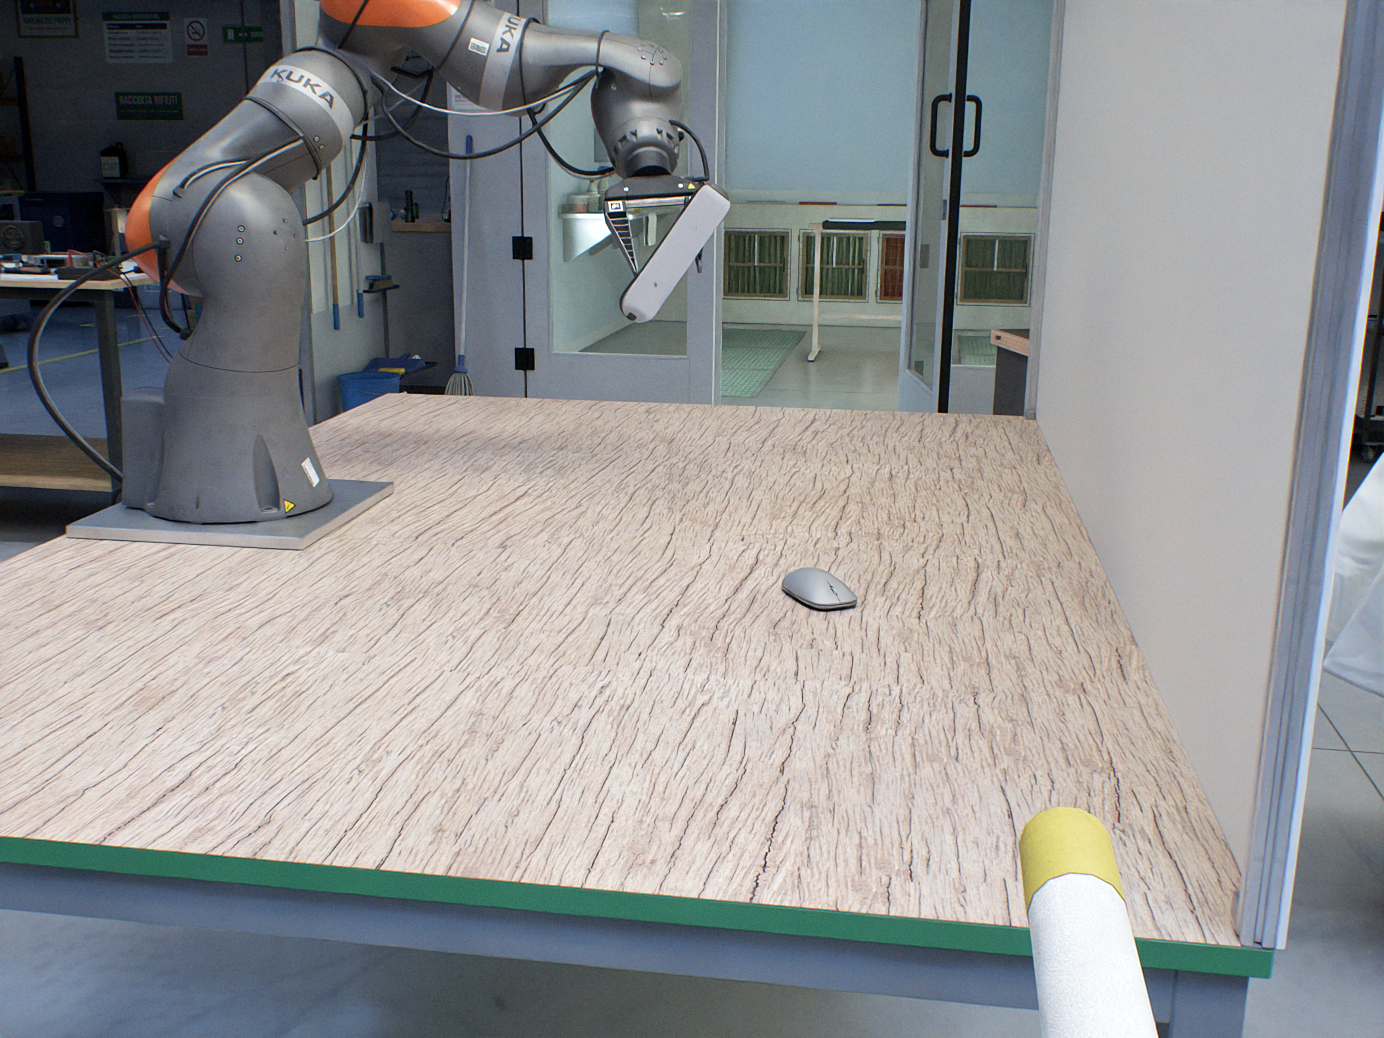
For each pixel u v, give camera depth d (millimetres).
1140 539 1429
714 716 1224
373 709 1232
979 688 1295
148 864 984
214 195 1709
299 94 1833
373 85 1976
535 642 1406
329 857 971
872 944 922
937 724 1211
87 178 11853
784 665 1349
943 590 1590
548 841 997
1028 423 2614
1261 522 952
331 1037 2001
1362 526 2046
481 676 1313
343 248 6432
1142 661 1369
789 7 10488
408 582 1600
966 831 1018
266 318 1761
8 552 4414
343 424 2539
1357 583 2073
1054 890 677
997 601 1552
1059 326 2309
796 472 2184
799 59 10569
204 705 1237
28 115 11804
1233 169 1089
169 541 1749
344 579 1609
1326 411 789
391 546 1747
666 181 1934
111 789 1072
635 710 1235
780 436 2468
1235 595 1015
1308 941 2273
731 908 921
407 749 1149
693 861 970
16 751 1138
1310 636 818
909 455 2319
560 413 2669
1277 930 866
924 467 2229
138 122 11653
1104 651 1396
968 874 956
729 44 10630
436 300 7078
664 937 945
